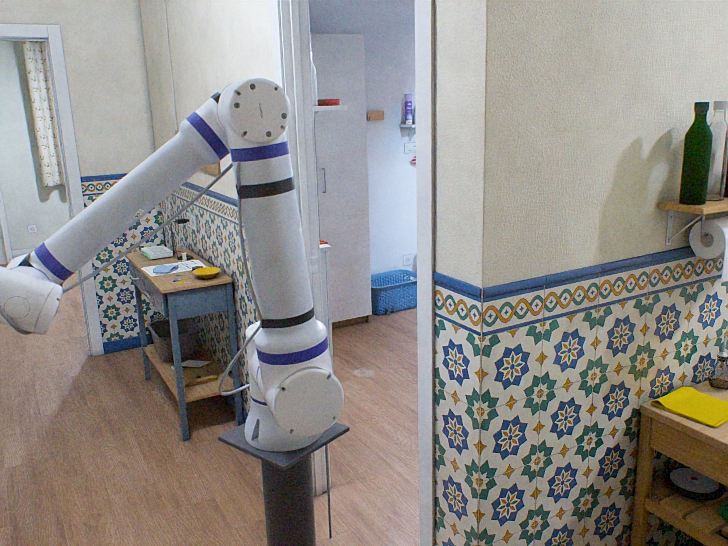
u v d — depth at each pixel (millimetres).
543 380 1764
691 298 2011
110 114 4256
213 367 3699
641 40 1682
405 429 3406
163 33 3802
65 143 4154
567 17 1549
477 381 1663
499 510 1785
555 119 1596
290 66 2420
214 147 1393
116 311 4531
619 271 1823
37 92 7084
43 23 3972
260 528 2657
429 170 1692
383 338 4682
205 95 3282
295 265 1366
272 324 1390
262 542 2573
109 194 1370
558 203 1658
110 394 3915
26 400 3868
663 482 2069
